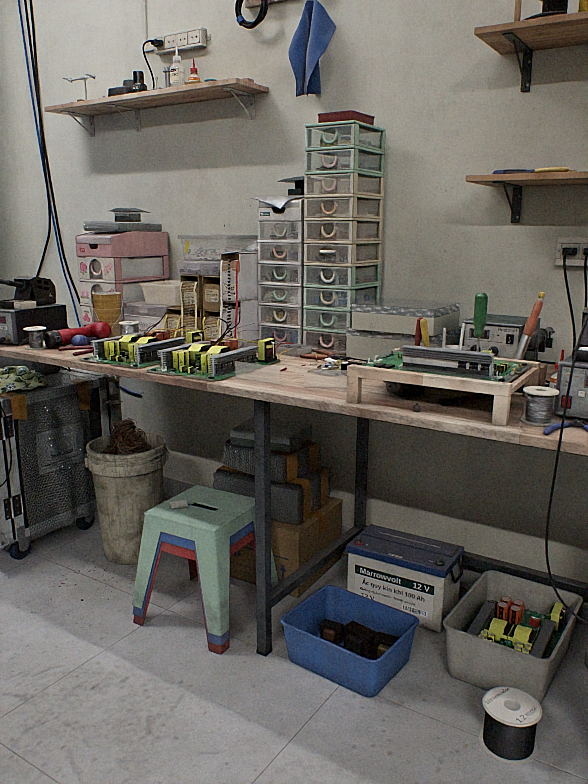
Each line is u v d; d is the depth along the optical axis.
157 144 2.397
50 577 2.148
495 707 1.424
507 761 1.402
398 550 1.920
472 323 1.674
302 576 1.863
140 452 2.141
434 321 1.657
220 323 2.005
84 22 2.468
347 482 2.251
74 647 1.787
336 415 2.220
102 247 2.234
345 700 1.591
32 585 2.098
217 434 2.529
